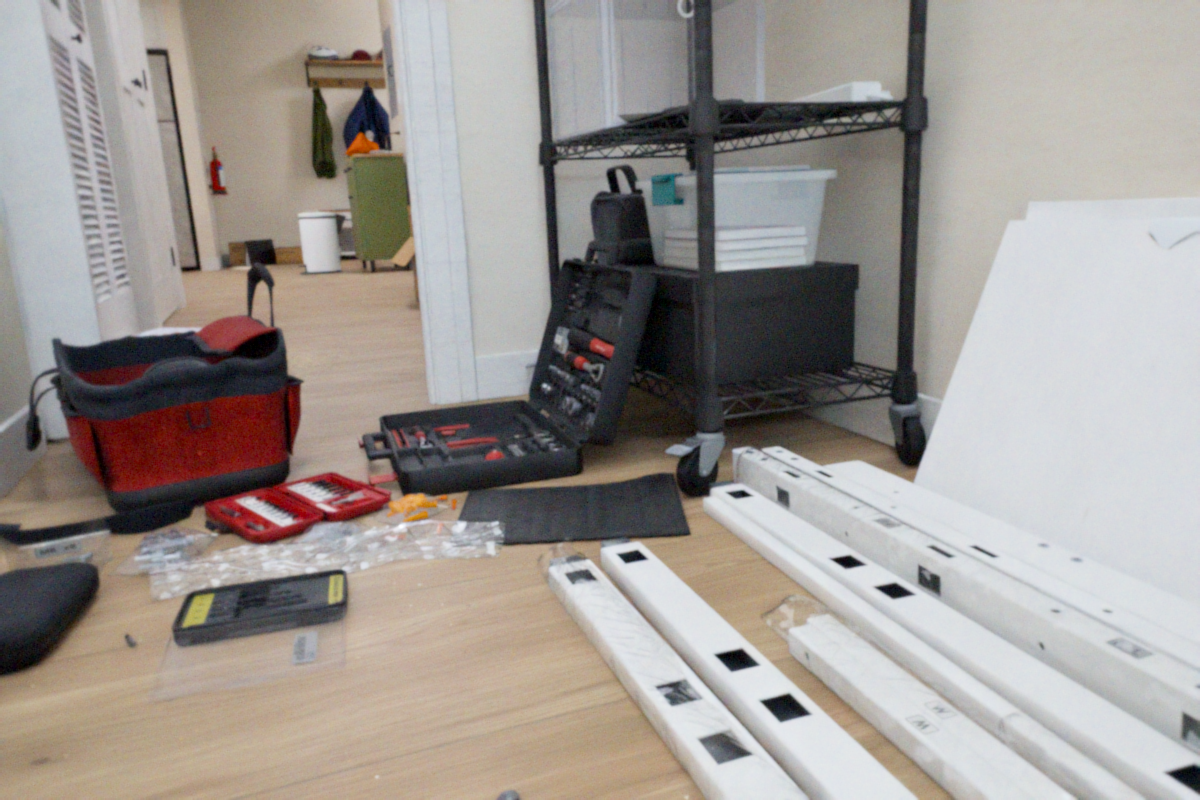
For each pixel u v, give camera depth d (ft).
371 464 4.934
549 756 2.256
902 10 4.445
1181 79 3.170
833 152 5.103
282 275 21.017
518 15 6.078
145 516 3.989
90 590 3.239
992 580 2.697
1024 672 2.405
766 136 5.477
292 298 15.069
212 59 25.510
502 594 3.204
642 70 6.076
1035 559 2.844
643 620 2.781
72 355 5.201
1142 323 3.110
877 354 4.935
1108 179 3.477
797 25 5.298
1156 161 3.287
